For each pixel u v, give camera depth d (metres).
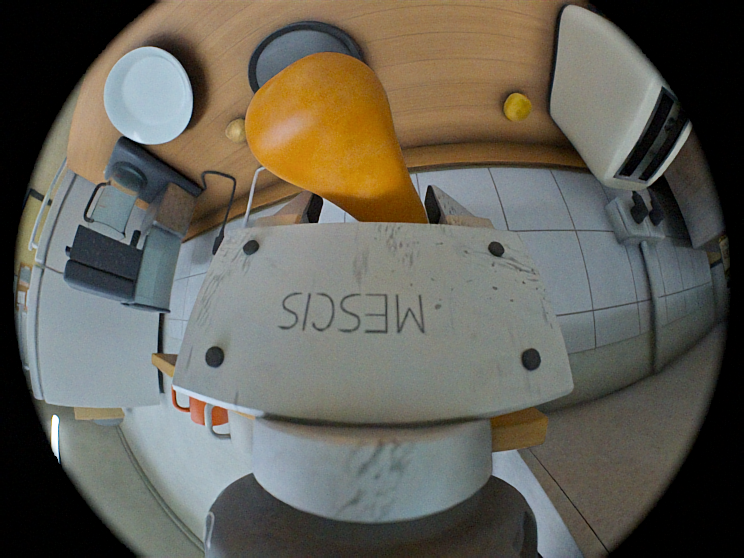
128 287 0.239
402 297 0.055
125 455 0.586
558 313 0.251
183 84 0.138
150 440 0.523
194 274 0.532
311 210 0.098
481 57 0.161
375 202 0.089
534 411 0.101
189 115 0.188
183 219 0.375
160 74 0.093
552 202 0.285
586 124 0.130
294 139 0.059
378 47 0.171
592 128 0.123
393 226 0.069
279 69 0.182
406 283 0.057
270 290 0.056
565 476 0.078
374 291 0.056
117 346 0.342
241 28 0.096
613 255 0.225
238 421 0.206
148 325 0.486
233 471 0.347
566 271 0.258
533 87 0.179
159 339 0.564
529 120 0.251
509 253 0.064
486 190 0.328
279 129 0.056
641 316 0.178
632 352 0.177
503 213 0.311
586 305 0.234
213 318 0.051
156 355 0.224
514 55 0.136
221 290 0.056
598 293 0.229
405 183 0.090
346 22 0.127
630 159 0.103
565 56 0.078
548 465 0.104
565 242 0.266
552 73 0.130
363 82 0.053
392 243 0.065
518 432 0.091
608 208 0.232
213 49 0.111
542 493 0.075
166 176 0.307
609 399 0.159
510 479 0.140
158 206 0.303
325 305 0.053
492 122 0.283
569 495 0.055
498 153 0.321
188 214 0.388
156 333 0.516
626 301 0.200
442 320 0.051
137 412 0.610
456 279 0.058
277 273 0.059
